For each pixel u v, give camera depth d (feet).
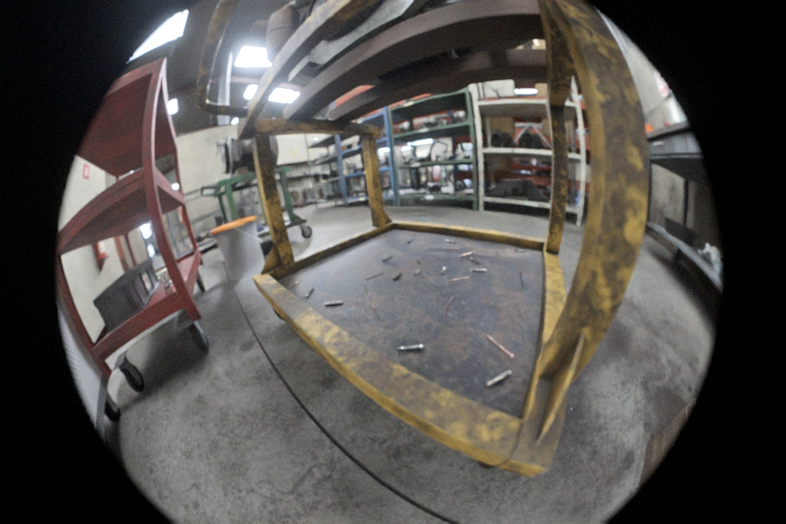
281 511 0.345
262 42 7.841
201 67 0.250
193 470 0.330
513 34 0.313
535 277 1.198
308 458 0.669
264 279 1.429
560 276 0.986
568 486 0.250
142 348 1.135
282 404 0.972
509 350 0.717
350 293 1.305
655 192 2.099
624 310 1.086
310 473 0.590
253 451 0.636
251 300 2.208
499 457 0.305
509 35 0.331
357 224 5.528
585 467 0.284
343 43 0.643
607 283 0.270
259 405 0.940
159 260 8.392
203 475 0.342
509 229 3.821
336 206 11.360
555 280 0.958
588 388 0.694
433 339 0.859
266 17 4.563
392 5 0.370
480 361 0.703
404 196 7.515
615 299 0.259
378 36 0.544
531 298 1.002
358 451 0.727
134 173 0.472
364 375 0.615
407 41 0.517
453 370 0.690
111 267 2.474
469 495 0.440
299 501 0.428
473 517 0.324
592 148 0.241
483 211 5.759
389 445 0.754
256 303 2.132
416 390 0.543
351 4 0.197
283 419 0.874
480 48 0.734
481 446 0.343
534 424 0.346
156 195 0.707
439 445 0.721
